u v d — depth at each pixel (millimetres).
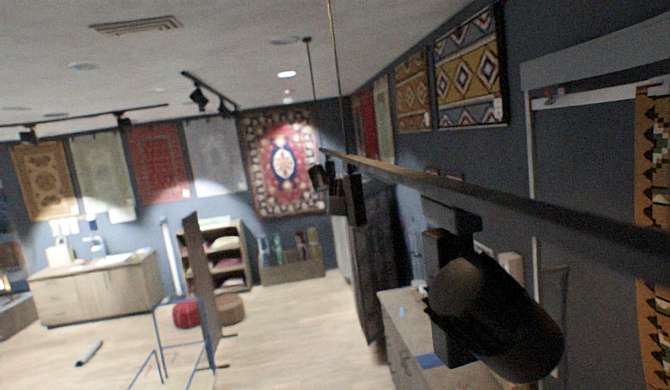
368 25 2260
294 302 5631
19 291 6457
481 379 2158
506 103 1863
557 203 1627
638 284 1106
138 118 5463
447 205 463
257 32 2080
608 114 1295
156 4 1491
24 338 5723
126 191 6231
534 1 1572
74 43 1808
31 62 2036
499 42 1840
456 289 418
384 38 2655
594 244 229
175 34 1906
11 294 6114
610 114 1287
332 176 2167
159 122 6134
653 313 1083
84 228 6273
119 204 6251
